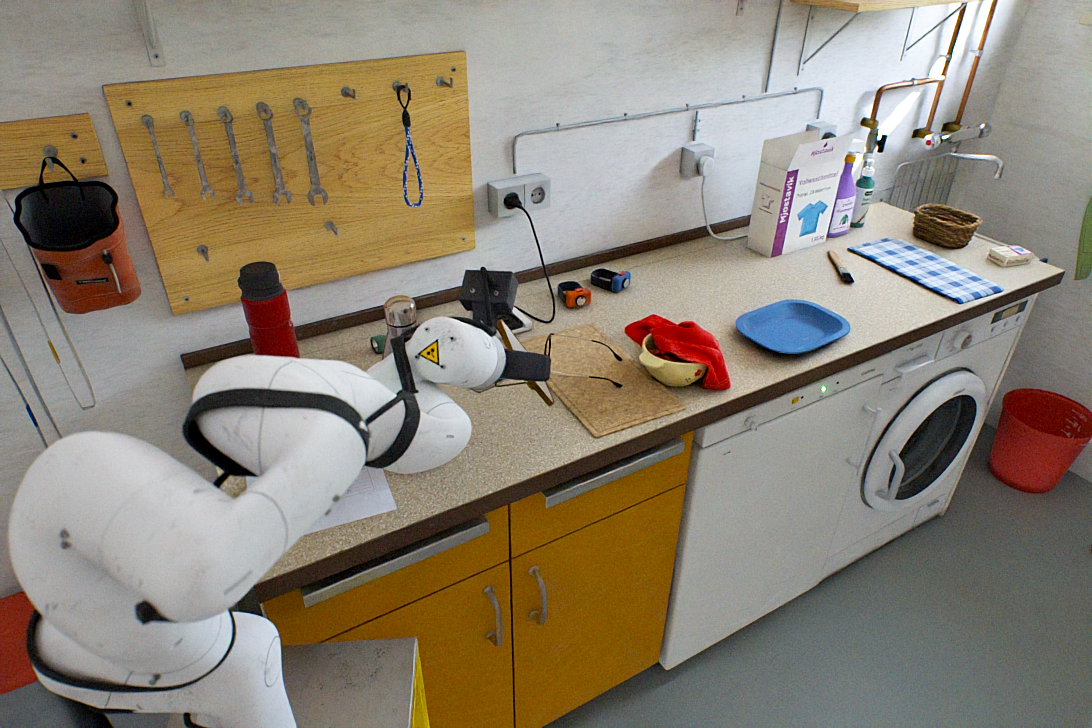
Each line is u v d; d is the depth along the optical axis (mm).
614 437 1291
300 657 1054
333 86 1344
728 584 1776
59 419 1394
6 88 1118
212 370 578
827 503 1843
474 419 1331
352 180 1447
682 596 1685
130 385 1432
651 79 1714
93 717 1615
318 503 550
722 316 1661
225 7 1213
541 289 1764
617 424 1316
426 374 810
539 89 1578
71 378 1369
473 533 1179
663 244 1970
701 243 2003
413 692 1020
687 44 1719
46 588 512
